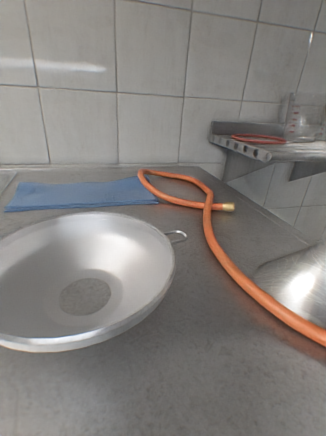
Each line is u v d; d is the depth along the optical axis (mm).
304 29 706
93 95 638
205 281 275
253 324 224
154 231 272
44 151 670
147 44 618
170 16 603
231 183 888
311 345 208
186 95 701
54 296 242
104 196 484
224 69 696
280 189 965
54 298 239
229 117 768
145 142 733
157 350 196
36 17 538
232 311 237
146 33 606
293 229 406
